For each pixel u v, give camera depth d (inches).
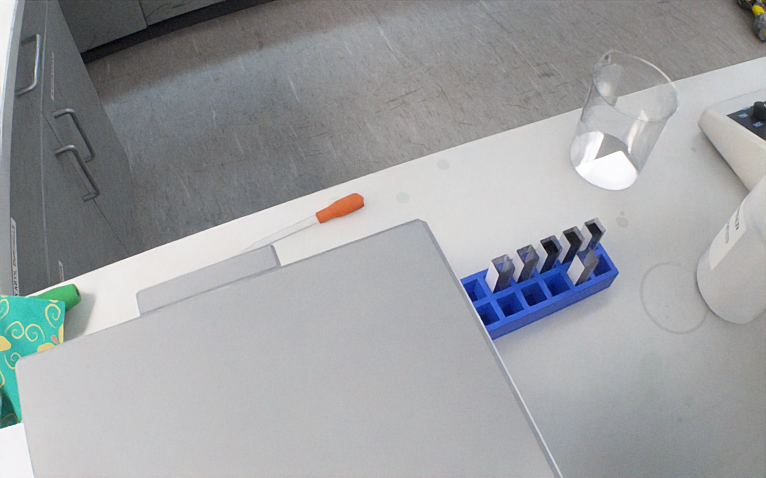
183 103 70.15
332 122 68.03
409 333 8.92
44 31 35.77
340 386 8.47
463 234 18.20
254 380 8.50
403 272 9.47
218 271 9.65
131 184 57.95
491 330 15.53
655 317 16.62
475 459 7.87
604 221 18.47
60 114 34.26
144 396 8.30
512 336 16.40
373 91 70.75
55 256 27.44
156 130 67.82
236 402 8.31
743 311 15.59
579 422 14.99
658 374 15.64
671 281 17.27
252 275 9.63
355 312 9.10
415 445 7.99
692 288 17.12
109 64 74.91
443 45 75.51
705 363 15.74
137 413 8.15
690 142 20.43
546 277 16.35
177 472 7.69
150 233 60.01
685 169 19.70
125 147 66.49
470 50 75.05
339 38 76.24
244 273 9.63
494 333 15.83
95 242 36.64
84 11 65.89
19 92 26.99
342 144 66.24
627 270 17.50
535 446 7.94
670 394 15.29
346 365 8.64
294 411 8.25
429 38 76.27
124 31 71.42
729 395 15.14
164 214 61.29
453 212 18.63
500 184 19.22
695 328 16.38
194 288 9.47
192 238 18.12
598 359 15.97
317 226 18.35
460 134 67.09
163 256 17.76
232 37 76.85
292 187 63.09
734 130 18.49
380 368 8.62
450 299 9.22
